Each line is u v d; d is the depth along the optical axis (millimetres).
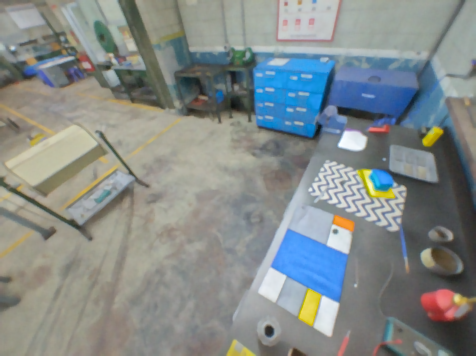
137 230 1852
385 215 760
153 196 2148
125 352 1187
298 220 797
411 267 617
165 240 1742
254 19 2221
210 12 2421
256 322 569
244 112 3289
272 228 1706
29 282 1585
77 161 1557
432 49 1608
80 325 1320
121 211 2046
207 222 1829
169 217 1920
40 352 1224
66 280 1567
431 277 588
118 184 2083
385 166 949
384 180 804
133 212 2018
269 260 697
